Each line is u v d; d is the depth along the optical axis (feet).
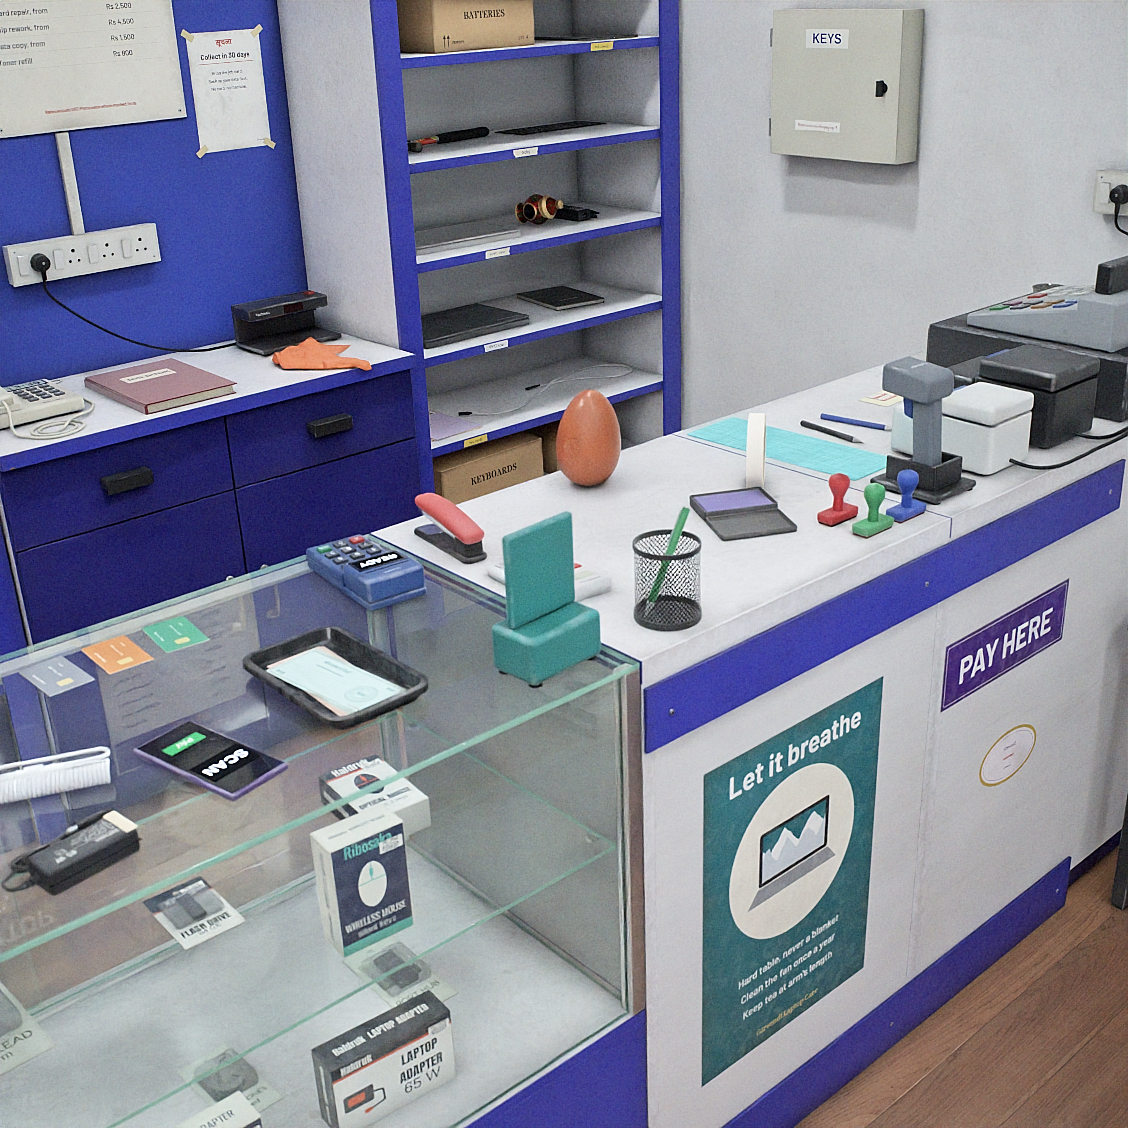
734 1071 6.343
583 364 12.779
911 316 10.396
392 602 5.561
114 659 5.227
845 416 7.654
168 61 9.661
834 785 6.200
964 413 6.645
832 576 5.723
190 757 4.495
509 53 10.106
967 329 7.977
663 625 5.263
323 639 5.270
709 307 11.971
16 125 9.101
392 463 10.251
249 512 9.551
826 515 6.175
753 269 11.458
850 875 6.530
